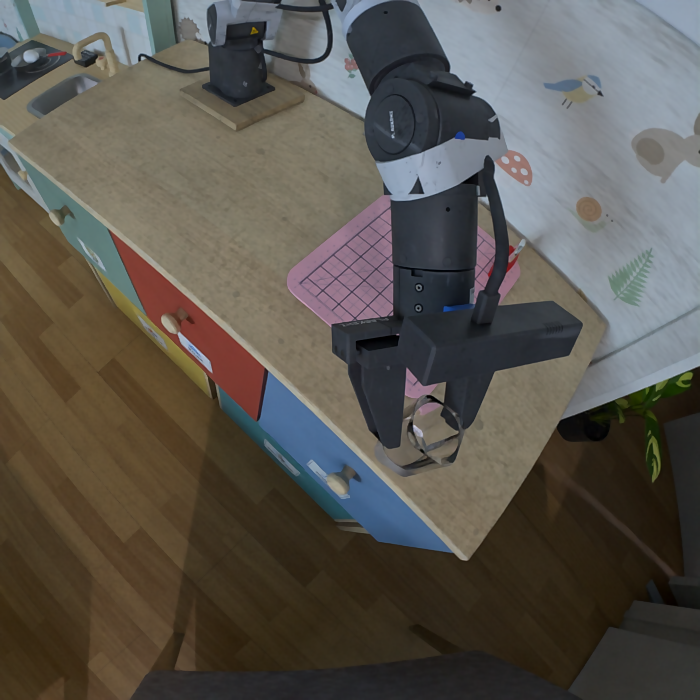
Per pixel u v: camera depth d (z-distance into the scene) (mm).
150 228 485
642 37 185
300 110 543
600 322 450
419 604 974
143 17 611
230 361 563
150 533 1035
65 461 1083
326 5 290
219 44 435
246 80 496
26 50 851
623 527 992
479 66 344
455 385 291
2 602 988
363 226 479
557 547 987
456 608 967
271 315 452
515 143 392
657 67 194
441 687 520
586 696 791
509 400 424
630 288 392
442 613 965
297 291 456
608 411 912
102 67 785
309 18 444
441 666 608
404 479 406
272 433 703
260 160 513
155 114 546
